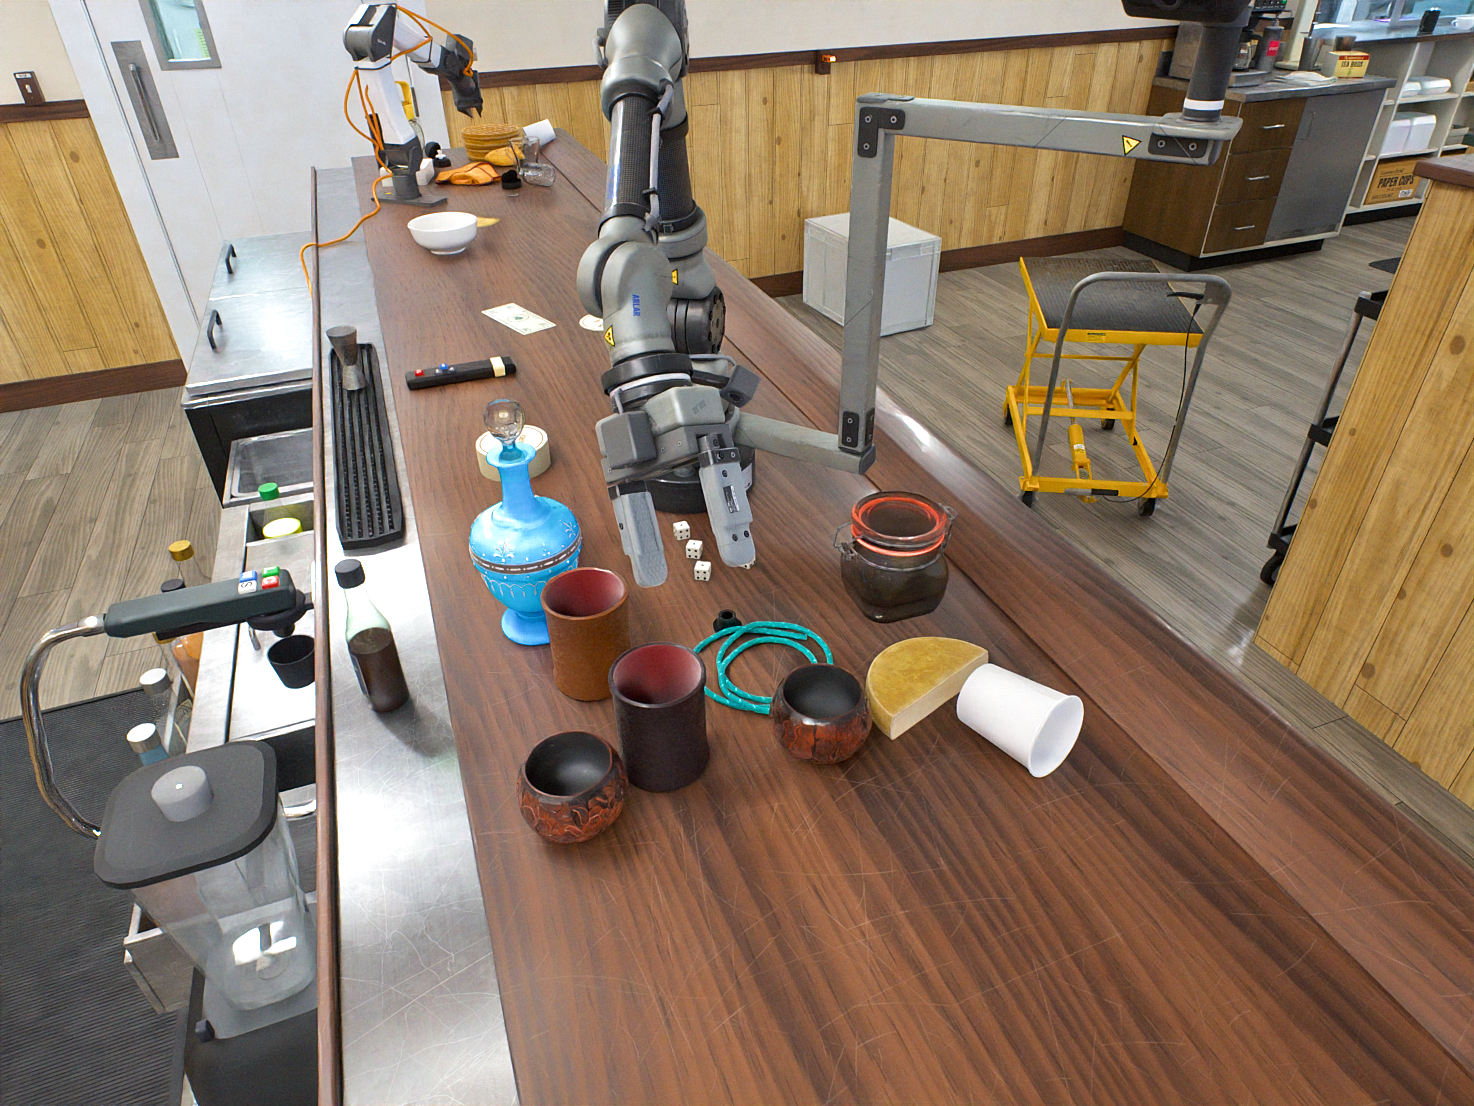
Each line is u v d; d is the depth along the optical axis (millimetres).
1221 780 759
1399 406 2030
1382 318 2021
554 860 726
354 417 1436
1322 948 654
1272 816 724
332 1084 605
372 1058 630
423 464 1257
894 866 716
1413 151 5602
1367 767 2173
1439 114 5614
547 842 740
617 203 708
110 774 2217
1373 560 2163
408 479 1227
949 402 3817
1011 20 4573
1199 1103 571
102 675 2517
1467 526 1947
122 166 3590
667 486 1120
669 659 790
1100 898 690
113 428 3753
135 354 3966
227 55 3543
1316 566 2309
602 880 710
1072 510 3119
